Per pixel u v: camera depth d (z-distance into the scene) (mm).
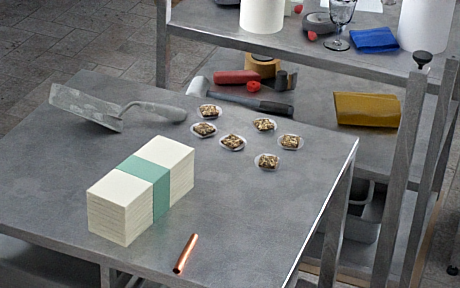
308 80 2783
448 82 2171
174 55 3699
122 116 2089
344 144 2059
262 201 1859
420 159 2444
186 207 1827
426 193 2354
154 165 1772
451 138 2803
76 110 2021
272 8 2325
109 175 1736
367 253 2636
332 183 1928
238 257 1707
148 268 1667
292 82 2697
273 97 2680
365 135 2531
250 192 1883
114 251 1700
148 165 1771
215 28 2373
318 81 2781
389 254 2233
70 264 1888
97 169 1920
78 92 2085
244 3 2343
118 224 1688
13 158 1936
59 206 1806
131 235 1714
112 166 1933
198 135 2054
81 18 3939
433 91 2200
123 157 1964
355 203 2667
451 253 2601
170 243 1730
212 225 1783
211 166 1955
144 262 1679
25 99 3330
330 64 2266
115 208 1672
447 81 2171
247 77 2718
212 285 1637
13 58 3592
